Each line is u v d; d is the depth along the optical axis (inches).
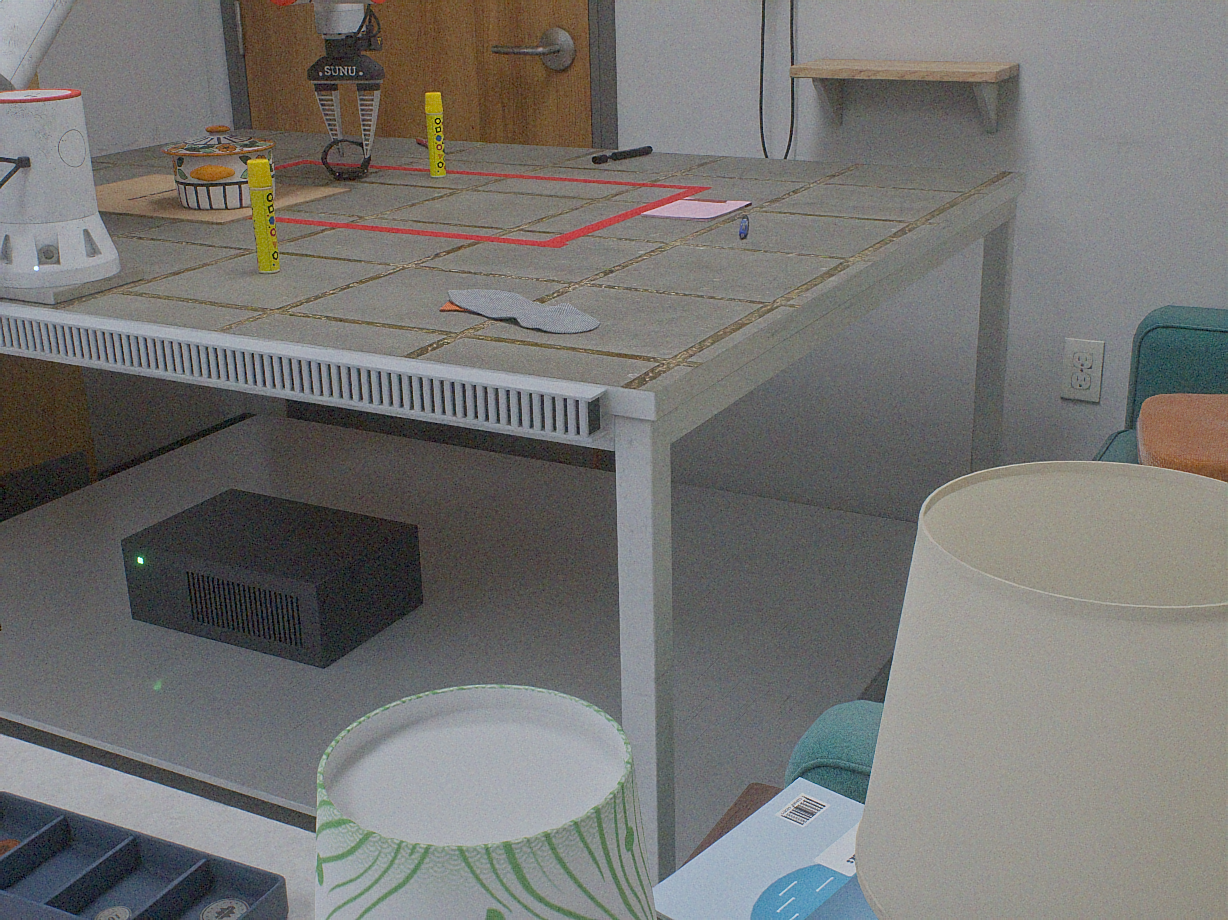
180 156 89.52
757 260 74.51
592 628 91.31
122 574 100.71
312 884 31.03
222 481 116.94
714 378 58.94
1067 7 102.23
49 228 69.76
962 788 28.49
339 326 64.49
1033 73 104.59
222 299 69.62
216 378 63.40
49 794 34.51
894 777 30.41
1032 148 106.18
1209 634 26.23
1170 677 26.37
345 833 9.52
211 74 139.18
